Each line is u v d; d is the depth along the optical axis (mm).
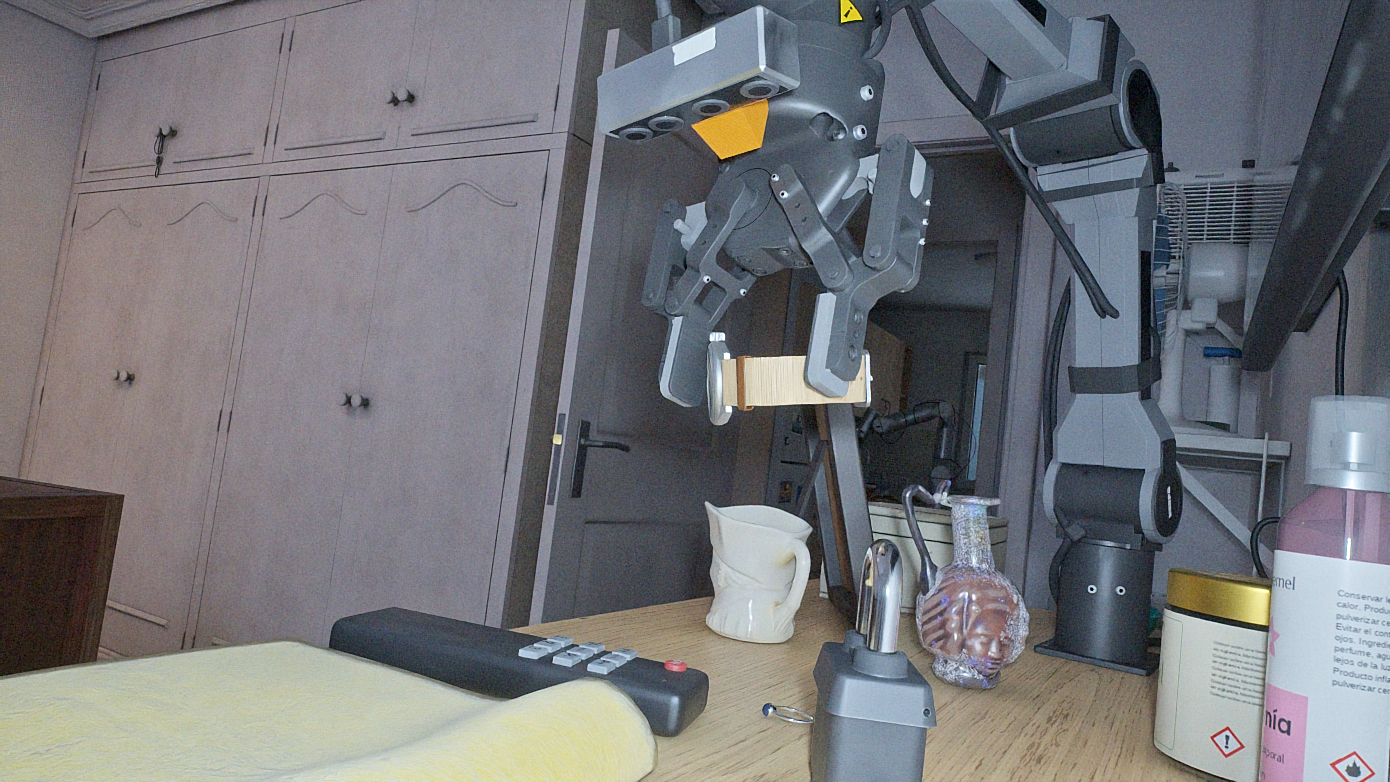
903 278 341
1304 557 316
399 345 2632
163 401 3210
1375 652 299
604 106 371
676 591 2472
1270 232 521
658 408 2326
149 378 3275
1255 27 2164
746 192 389
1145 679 597
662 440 2363
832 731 278
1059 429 677
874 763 274
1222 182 1695
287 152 3032
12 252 3604
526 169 2469
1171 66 2247
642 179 2191
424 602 2449
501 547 2338
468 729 249
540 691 286
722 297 412
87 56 3795
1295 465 1187
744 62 320
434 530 2465
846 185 366
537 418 2380
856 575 636
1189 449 1335
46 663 1006
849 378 343
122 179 3559
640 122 362
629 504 2229
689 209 432
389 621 400
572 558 2036
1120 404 640
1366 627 301
